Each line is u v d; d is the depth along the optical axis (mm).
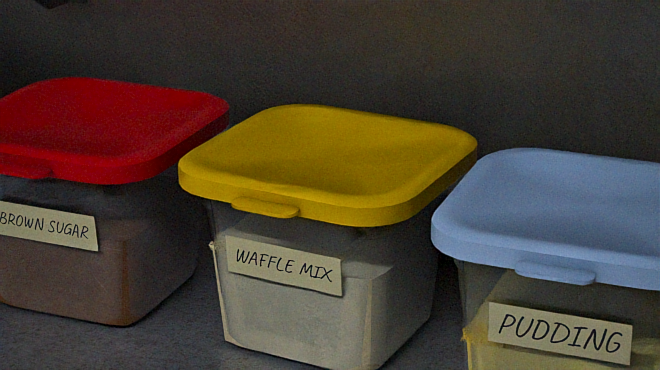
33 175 839
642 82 909
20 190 947
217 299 944
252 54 1026
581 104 931
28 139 883
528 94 945
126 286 888
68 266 894
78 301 903
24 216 886
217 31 1032
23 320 915
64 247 889
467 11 944
